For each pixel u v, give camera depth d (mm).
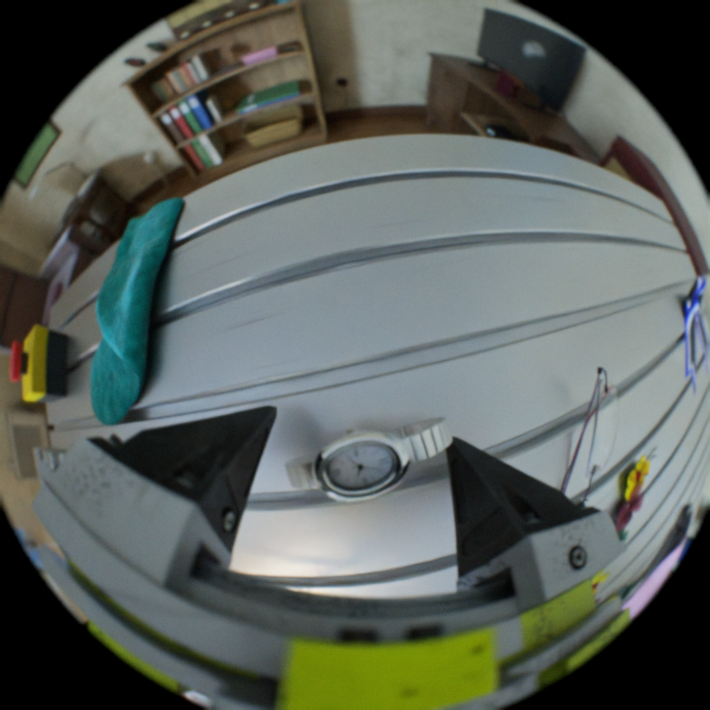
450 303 125
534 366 116
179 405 138
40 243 776
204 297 137
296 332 127
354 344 124
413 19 406
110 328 117
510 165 140
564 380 113
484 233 132
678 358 100
